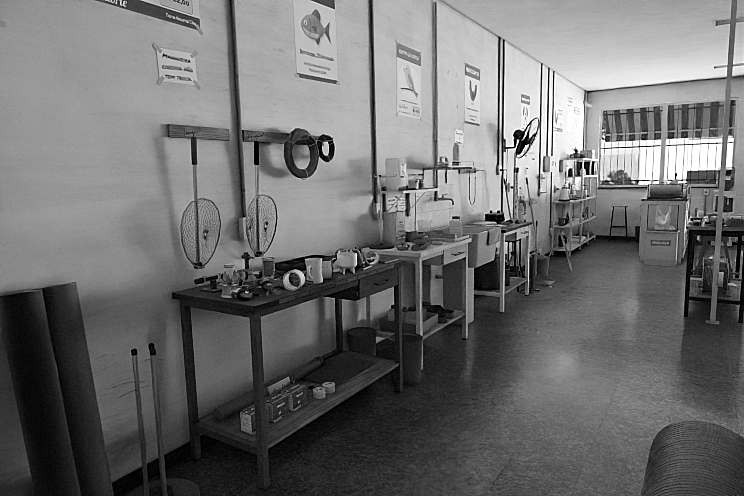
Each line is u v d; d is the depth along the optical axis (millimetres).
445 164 4565
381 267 2993
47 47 1960
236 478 2411
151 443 2430
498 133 6124
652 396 3174
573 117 9410
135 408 2351
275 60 2977
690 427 1955
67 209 2054
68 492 1864
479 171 5709
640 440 2662
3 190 1864
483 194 5848
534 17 5258
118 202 2230
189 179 2528
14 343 1801
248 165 2846
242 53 2767
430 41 4569
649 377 3464
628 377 3473
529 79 7060
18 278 1920
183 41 2457
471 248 4394
